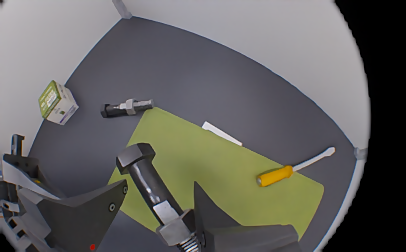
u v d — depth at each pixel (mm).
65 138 339
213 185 241
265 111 257
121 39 391
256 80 277
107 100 338
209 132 269
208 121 277
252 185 225
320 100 212
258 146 244
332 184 168
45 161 337
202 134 270
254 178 228
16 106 273
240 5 191
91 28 365
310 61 173
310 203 177
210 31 302
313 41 138
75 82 385
